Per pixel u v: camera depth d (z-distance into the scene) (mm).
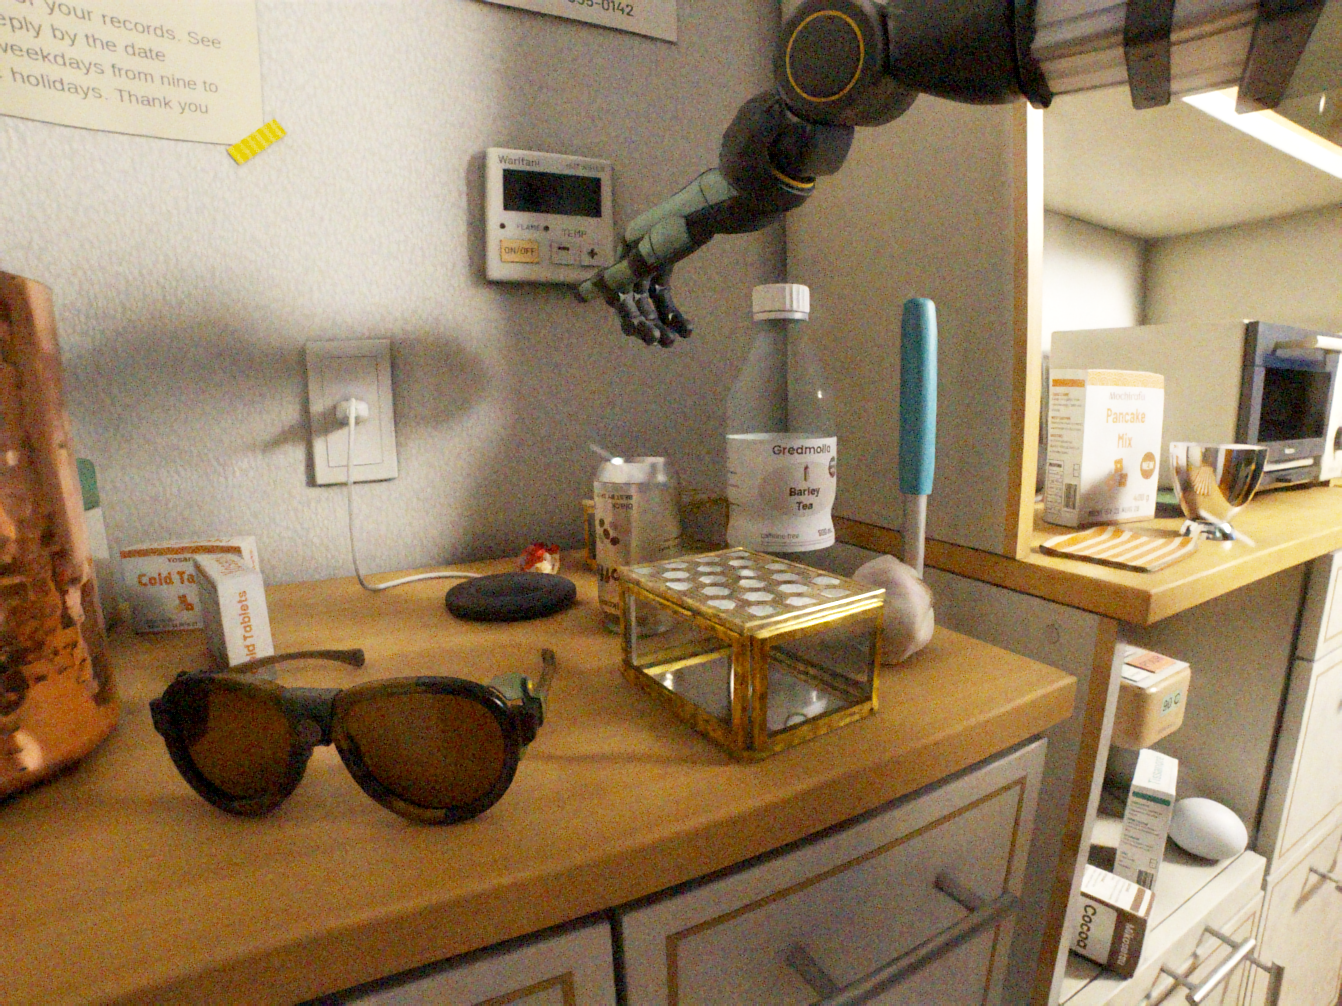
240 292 486
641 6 592
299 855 197
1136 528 592
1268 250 877
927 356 468
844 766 256
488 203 551
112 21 419
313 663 359
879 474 616
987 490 509
